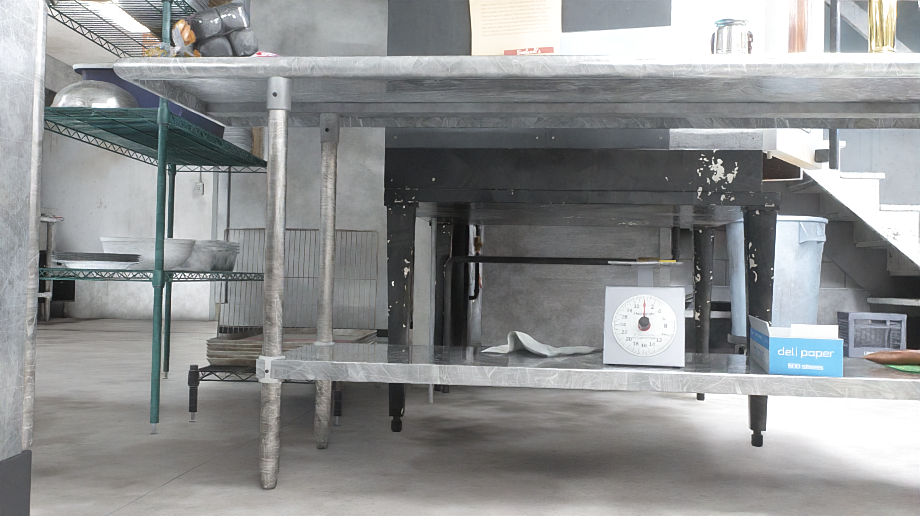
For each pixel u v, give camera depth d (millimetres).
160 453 2077
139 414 2637
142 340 5460
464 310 4936
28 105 1032
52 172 7920
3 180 983
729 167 2322
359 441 2281
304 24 3744
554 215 2808
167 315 3533
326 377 1733
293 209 3724
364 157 3719
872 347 5509
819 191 5703
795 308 4679
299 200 3724
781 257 4666
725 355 2074
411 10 2429
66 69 6963
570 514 1613
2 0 974
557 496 1745
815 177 4991
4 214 986
